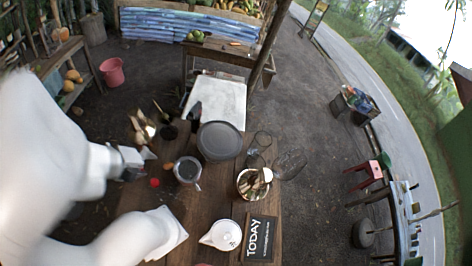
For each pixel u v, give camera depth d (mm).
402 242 689
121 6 1881
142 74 1910
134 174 312
